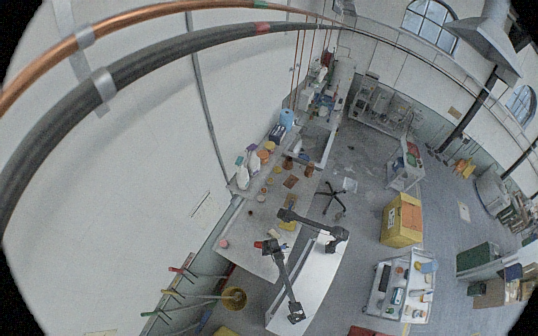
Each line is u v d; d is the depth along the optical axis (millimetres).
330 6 1560
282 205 1578
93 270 256
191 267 977
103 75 112
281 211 1249
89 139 231
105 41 165
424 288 997
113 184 337
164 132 480
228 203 1247
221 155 903
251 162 1032
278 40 899
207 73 544
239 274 1838
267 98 1160
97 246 285
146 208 494
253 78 866
